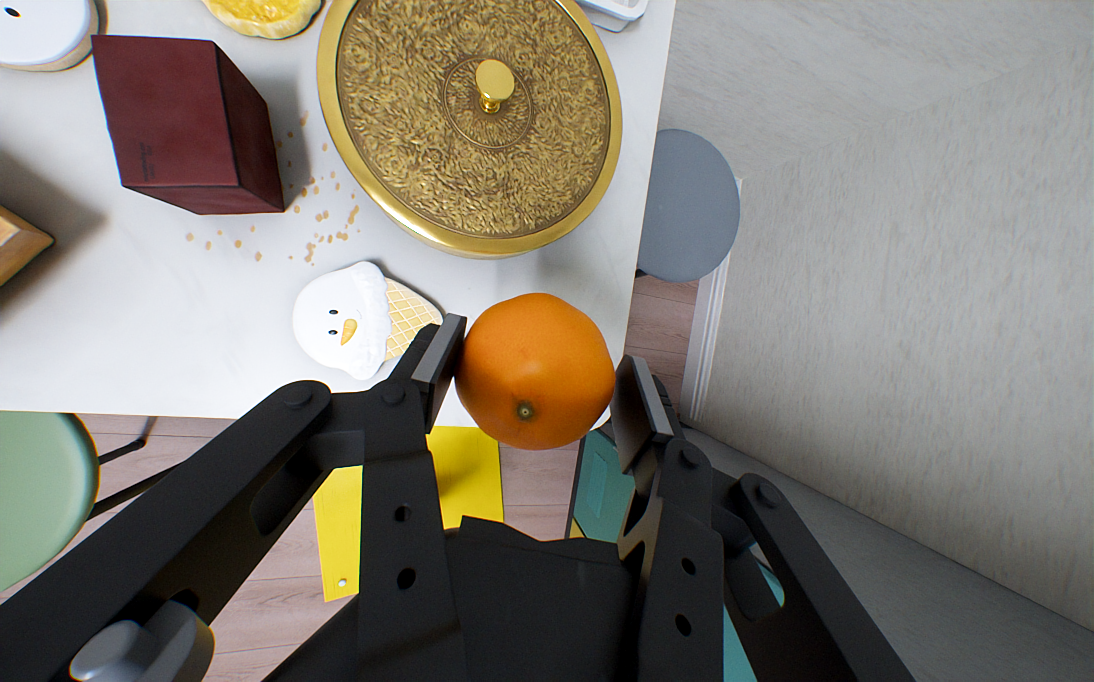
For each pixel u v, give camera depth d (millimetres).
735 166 1054
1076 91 526
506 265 267
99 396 199
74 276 193
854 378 743
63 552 752
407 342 239
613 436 913
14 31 174
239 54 210
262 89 215
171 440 798
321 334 223
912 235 687
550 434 100
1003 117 594
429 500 54
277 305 223
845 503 724
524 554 56
